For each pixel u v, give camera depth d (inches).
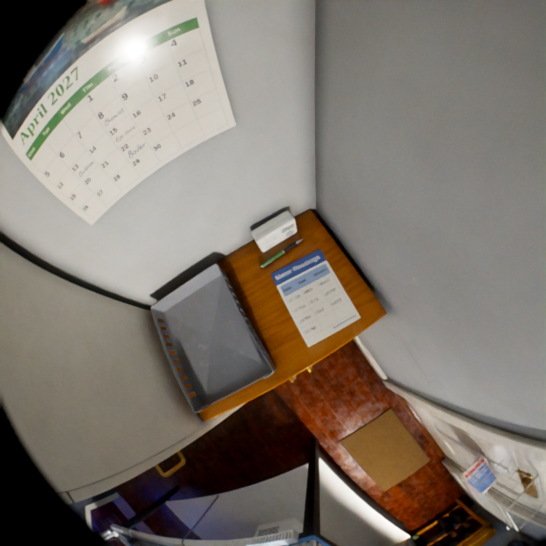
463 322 11.52
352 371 48.05
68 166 4.61
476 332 10.65
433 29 3.58
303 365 18.75
